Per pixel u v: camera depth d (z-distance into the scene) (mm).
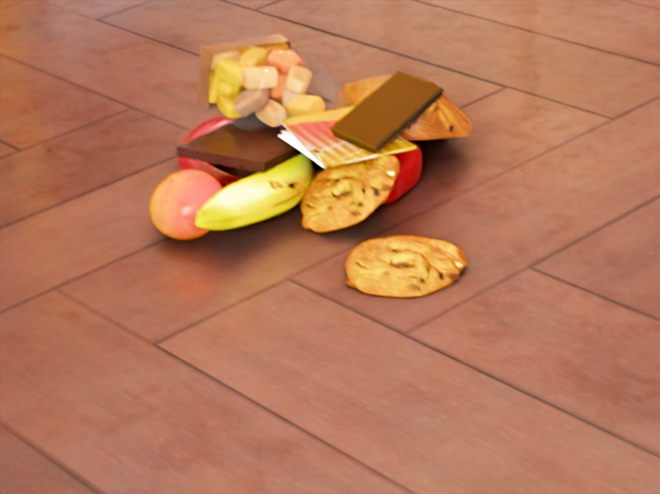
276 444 983
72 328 1135
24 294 1187
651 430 963
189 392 1045
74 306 1164
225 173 1308
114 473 970
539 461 944
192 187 1218
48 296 1181
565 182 1281
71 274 1209
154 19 1730
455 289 1139
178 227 1217
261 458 971
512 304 1113
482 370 1039
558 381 1020
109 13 1761
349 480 943
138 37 1682
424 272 1140
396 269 1146
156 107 1500
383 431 986
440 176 1311
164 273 1198
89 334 1125
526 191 1272
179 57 1616
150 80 1565
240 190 1207
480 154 1343
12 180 1376
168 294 1168
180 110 1488
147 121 1470
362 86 1332
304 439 985
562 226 1213
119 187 1344
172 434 1003
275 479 950
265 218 1224
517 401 1004
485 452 957
